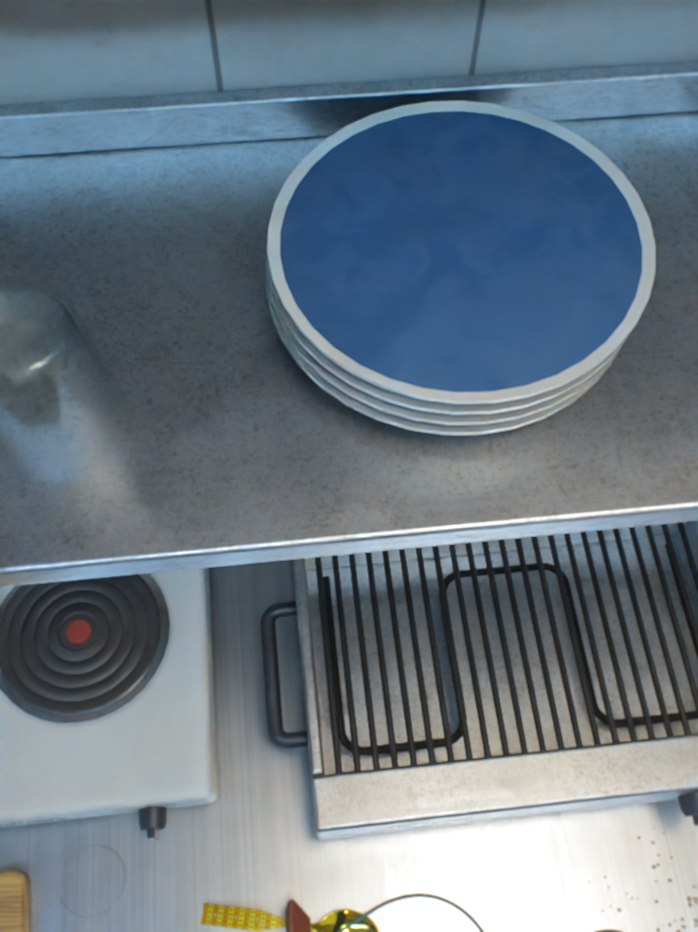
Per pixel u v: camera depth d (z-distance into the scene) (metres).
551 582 0.906
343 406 0.472
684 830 0.829
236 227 0.526
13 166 0.546
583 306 0.444
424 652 0.871
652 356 0.489
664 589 0.848
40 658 0.820
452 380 0.425
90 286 0.505
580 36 0.530
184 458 0.456
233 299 0.502
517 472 0.455
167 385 0.476
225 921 0.781
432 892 0.802
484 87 0.541
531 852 0.818
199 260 0.515
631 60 0.549
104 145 0.548
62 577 0.440
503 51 0.534
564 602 0.840
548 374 0.426
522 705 0.849
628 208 0.472
